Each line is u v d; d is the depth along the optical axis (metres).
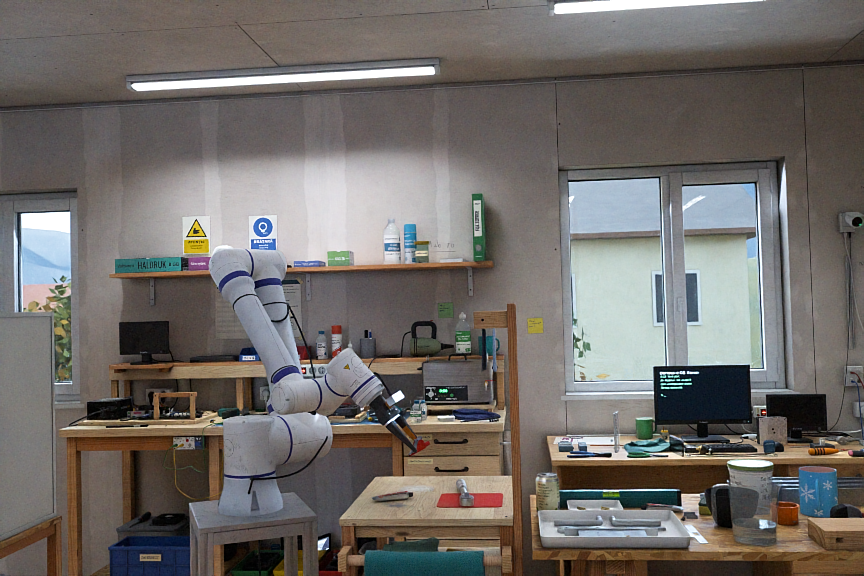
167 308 4.436
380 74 3.911
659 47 3.812
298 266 4.180
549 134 4.255
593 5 3.106
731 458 3.454
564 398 4.210
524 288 4.246
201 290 4.420
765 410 4.066
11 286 4.638
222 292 2.765
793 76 4.140
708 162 4.263
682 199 4.280
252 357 4.210
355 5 3.189
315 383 2.581
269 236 4.389
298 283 4.365
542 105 4.263
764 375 4.213
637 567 3.795
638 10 3.328
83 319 4.482
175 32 3.436
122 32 3.420
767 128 4.146
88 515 4.449
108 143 4.496
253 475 2.579
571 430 4.202
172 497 4.404
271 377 2.588
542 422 4.218
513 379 2.129
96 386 4.464
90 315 4.479
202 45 3.609
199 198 4.435
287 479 4.344
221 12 3.225
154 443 3.809
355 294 4.335
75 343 4.591
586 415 4.197
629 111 4.217
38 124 4.540
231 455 2.588
